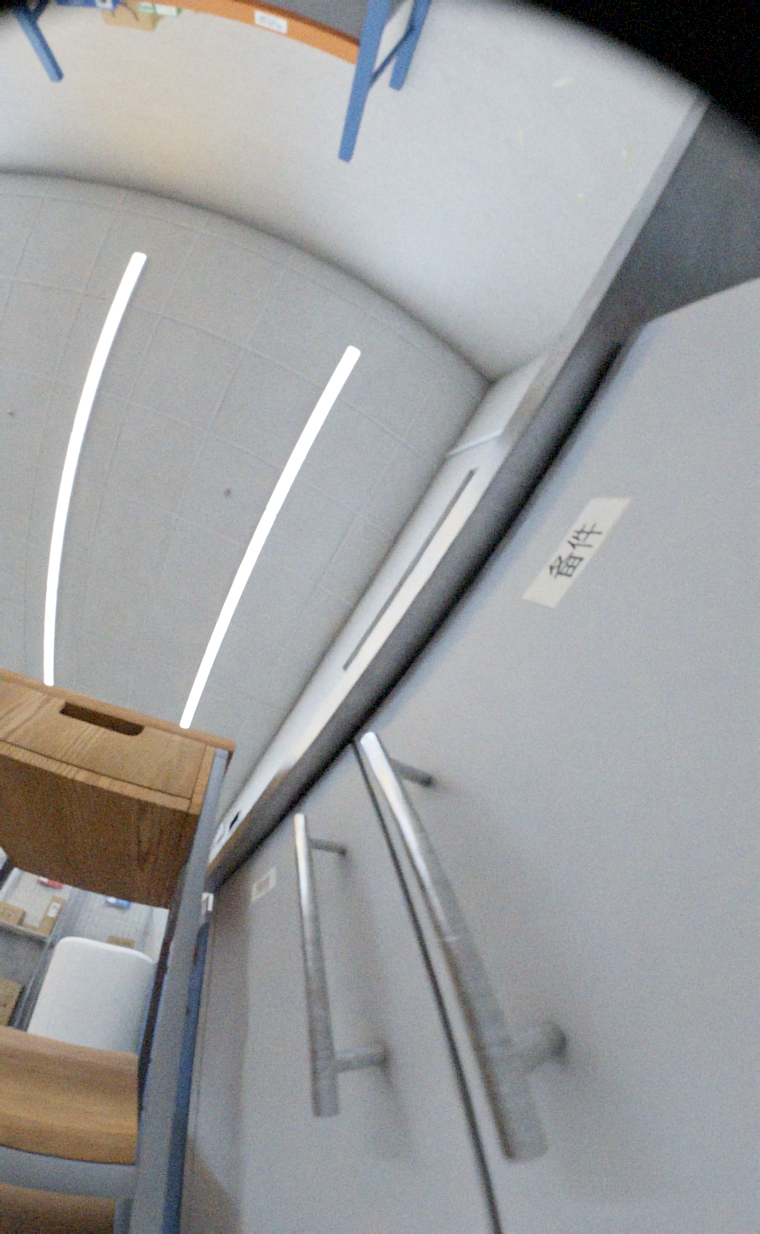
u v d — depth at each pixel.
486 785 0.117
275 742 2.722
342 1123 0.085
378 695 0.232
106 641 2.191
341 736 0.258
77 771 0.338
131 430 1.323
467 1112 0.055
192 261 0.730
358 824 0.196
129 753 0.400
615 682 0.075
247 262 0.755
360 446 1.434
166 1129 0.112
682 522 0.053
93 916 2.431
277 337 1.043
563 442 0.111
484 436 1.089
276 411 1.314
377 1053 0.092
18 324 0.784
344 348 1.076
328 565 1.907
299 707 2.443
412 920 0.124
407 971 0.110
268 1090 0.138
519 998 0.065
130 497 1.573
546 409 0.102
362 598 2.000
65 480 1.419
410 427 1.339
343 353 1.095
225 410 1.301
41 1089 0.131
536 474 0.127
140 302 0.853
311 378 1.191
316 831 0.246
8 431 1.184
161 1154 0.097
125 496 1.565
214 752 0.483
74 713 0.445
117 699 2.540
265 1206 0.075
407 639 0.202
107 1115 0.120
